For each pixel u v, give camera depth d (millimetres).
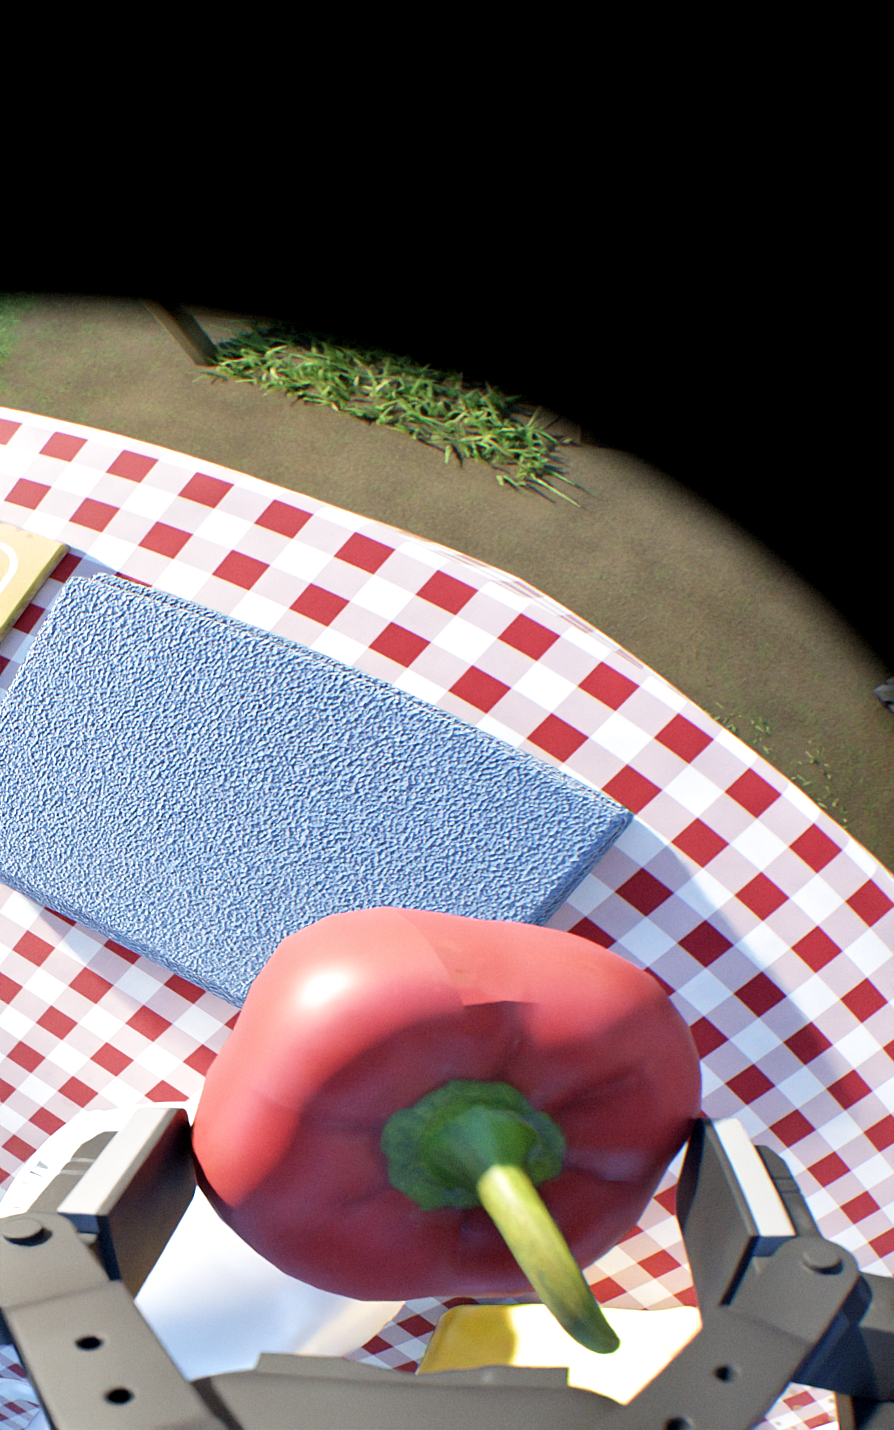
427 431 516
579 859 181
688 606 531
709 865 177
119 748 231
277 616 200
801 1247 72
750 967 185
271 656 192
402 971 111
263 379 553
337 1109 118
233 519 184
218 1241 224
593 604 592
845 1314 64
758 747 586
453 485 572
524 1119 116
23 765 250
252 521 182
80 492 198
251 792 220
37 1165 286
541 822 182
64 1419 72
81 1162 136
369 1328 240
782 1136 201
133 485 189
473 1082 114
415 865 207
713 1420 52
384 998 110
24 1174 285
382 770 197
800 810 152
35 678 230
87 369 631
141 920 262
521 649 171
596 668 163
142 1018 308
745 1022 193
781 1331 58
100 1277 100
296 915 234
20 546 215
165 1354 79
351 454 597
